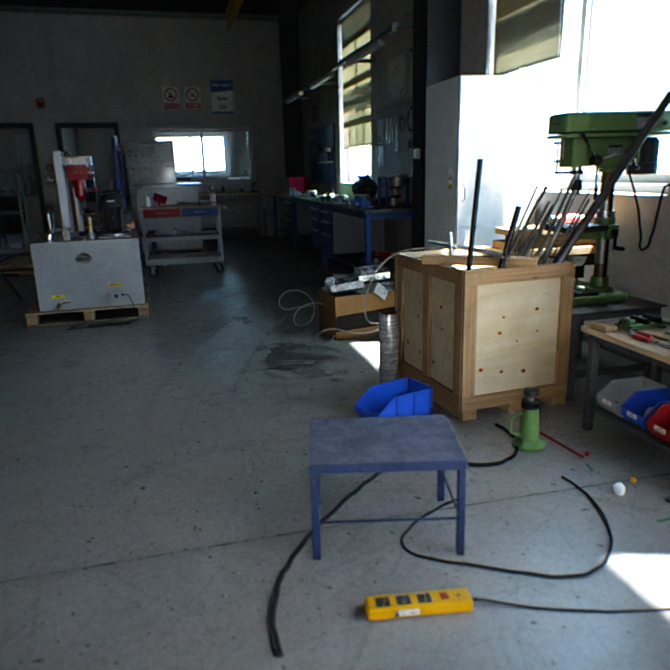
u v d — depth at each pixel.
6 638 1.760
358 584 1.932
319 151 10.643
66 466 2.781
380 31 7.402
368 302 4.700
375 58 7.655
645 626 1.733
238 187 12.476
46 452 2.929
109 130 14.946
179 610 1.843
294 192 9.554
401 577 1.959
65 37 11.169
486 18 5.001
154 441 3.010
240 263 8.842
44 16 11.021
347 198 7.885
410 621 1.770
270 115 12.296
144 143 11.746
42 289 5.383
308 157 11.852
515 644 1.677
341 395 3.546
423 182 6.037
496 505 2.356
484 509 2.331
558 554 2.054
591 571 1.952
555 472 2.595
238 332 5.017
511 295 3.080
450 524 2.239
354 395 3.540
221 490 2.526
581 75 4.141
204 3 11.561
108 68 11.440
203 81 11.865
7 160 14.594
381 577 1.961
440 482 2.375
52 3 11.004
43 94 11.295
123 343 4.789
